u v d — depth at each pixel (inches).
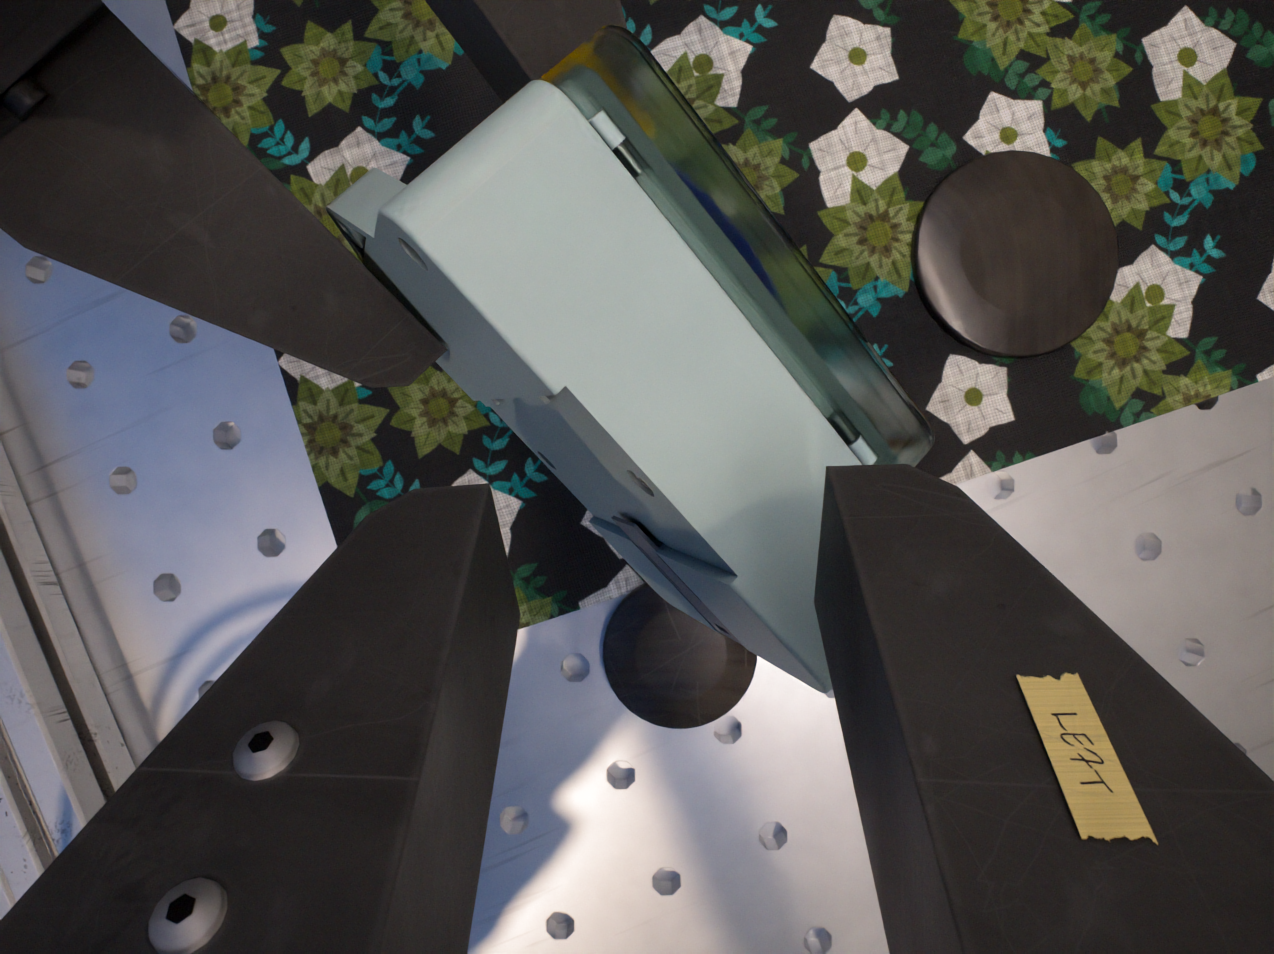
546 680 13.67
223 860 2.62
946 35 13.73
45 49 4.16
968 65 13.72
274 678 3.21
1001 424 13.67
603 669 13.68
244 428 13.70
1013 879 2.38
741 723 13.67
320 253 5.36
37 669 12.41
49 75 4.40
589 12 5.58
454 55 13.71
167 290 5.04
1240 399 13.73
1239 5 13.74
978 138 13.71
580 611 13.68
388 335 5.75
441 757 3.06
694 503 4.85
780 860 13.65
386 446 13.65
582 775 13.66
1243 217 13.71
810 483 5.12
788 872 13.65
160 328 13.72
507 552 13.64
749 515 4.98
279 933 2.42
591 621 13.68
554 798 13.66
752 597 5.02
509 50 5.43
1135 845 2.44
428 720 2.99
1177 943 2.21
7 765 12.26
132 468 13.70
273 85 13.70
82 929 2.47
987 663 3.01
